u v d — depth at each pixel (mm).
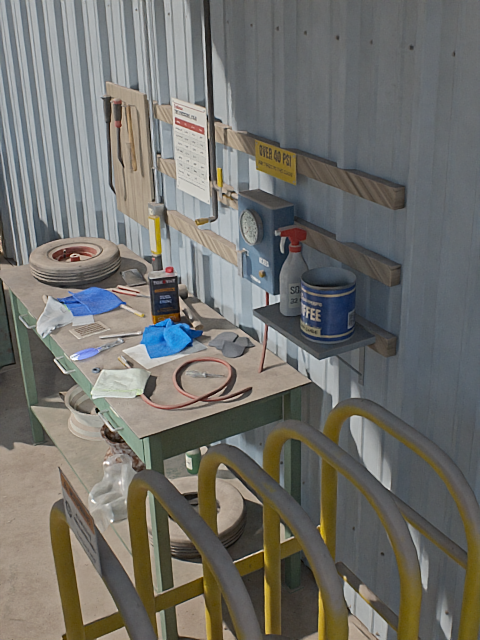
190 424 2552
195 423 2561
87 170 4344
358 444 2647
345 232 2404
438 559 2420
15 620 2977
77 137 4359
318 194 2519
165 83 3249
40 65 4627
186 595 2294
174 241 3529
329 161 2405
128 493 2002
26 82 4945
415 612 1782
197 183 3136
